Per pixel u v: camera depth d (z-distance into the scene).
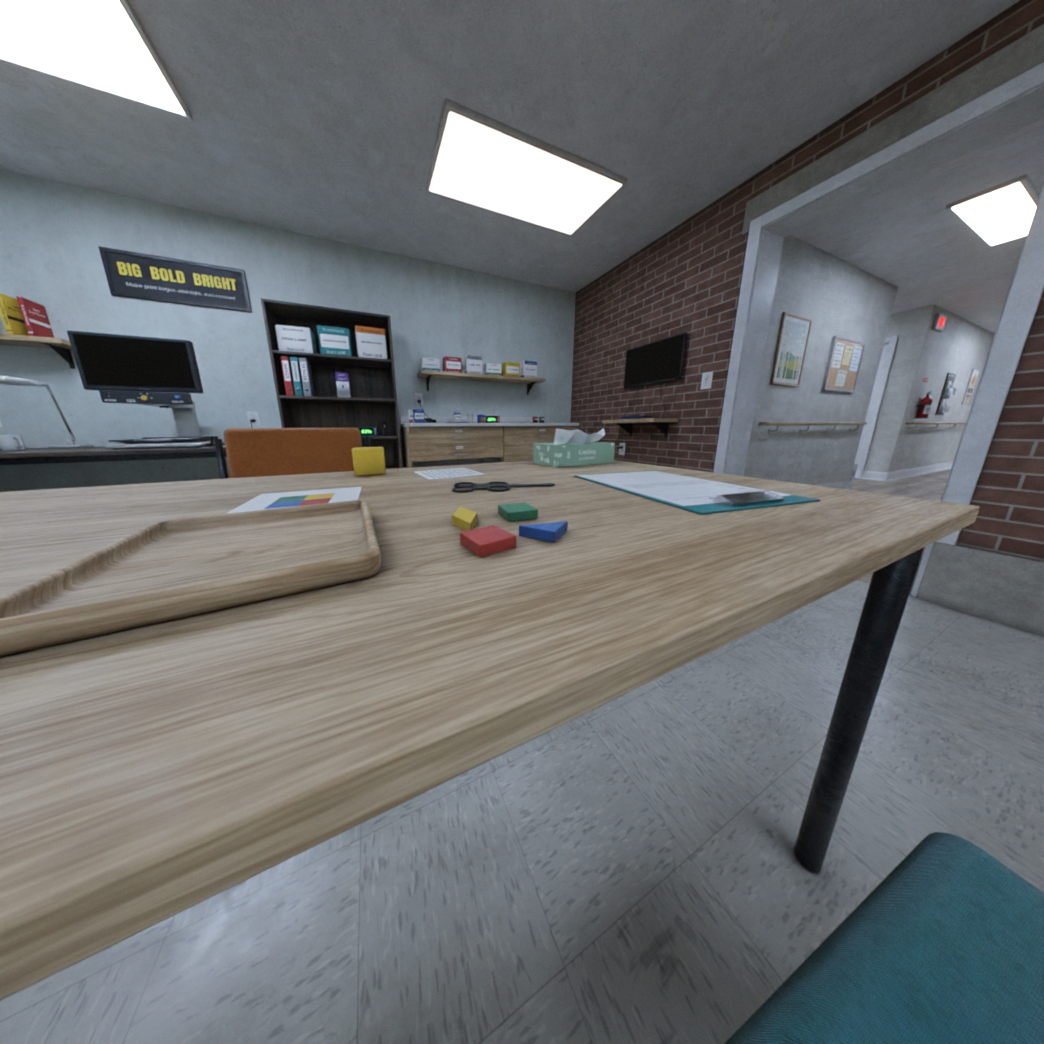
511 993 0.452
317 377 2.678
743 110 1.525
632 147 1.721
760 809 0.667
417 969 0.473
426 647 0.152
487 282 3.130
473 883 0.562
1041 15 1.105
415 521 0.359
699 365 2.341
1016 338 1.195
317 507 0.363
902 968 0.216
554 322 3.531
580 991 0.454
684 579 0.218
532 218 2.260
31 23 1.157
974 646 1.150
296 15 1.161
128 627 0.165
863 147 1.501
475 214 2.250
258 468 1.097
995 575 1.279
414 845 0.614
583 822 0.648
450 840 0.621
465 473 0.729
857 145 1.518
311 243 2.490
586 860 0.591
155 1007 0.444
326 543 0.271
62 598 0.185
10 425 2.031
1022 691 0.955
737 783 0.716
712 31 1.218
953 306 4.087
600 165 1.838
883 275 3.222
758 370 2.171
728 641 0.185
